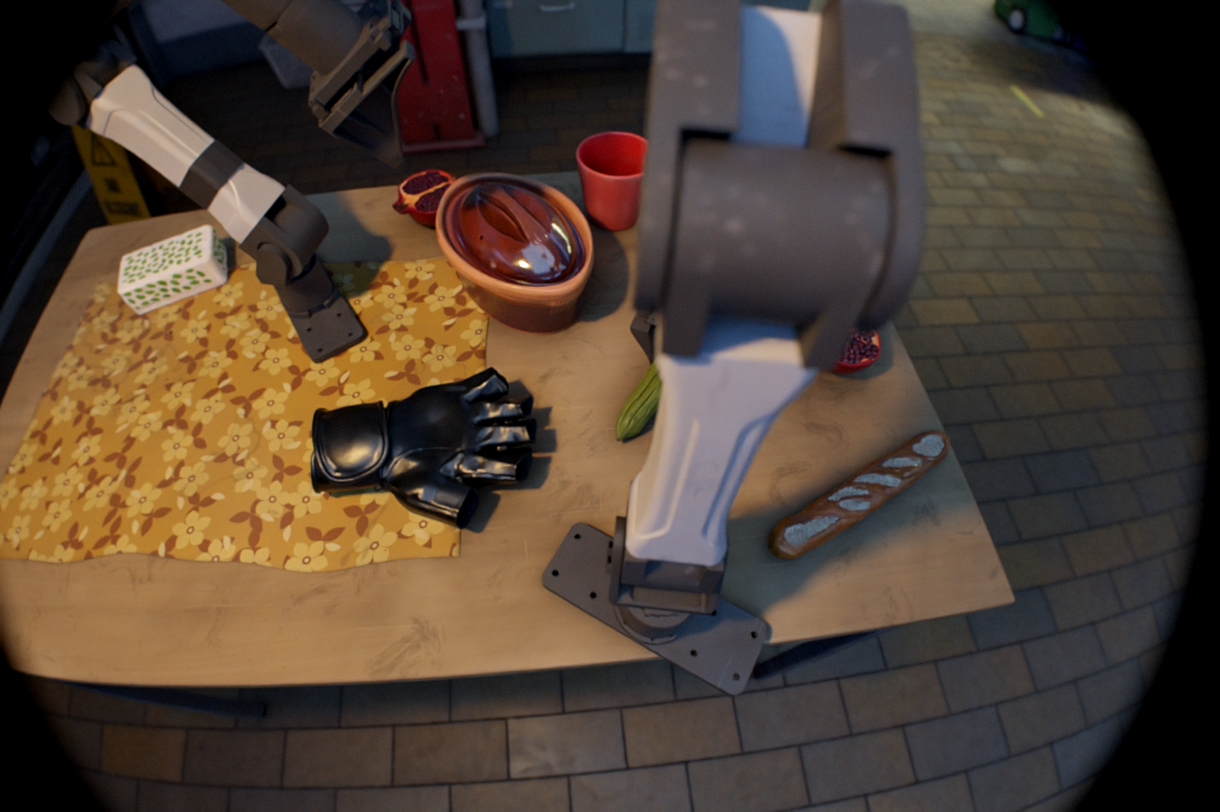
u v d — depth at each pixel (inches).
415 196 28.67
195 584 19.67
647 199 6.52
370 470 19.71
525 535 20.79
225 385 24.49
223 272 27.65
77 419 23.55
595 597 19.57
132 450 22.68
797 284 6.80
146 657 18.16
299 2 13.98
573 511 21.29
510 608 19.38
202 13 98.39
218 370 24.96
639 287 7.11
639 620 16.55
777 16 7.72
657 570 14.80
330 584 19.79
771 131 8.27
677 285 7.03
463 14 72.65
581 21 91.72
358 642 18.72
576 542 20.16
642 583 15.26
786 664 38.78
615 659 18.51
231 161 20.40
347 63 15.51
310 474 22.11
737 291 7.00
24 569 19.63
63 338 26.34
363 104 17.15
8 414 23.78
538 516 21.19
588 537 20.26
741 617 18.73
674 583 15.02
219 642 18.58
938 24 120.87
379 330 26.11
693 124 6.58
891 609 19.20
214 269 26.95
